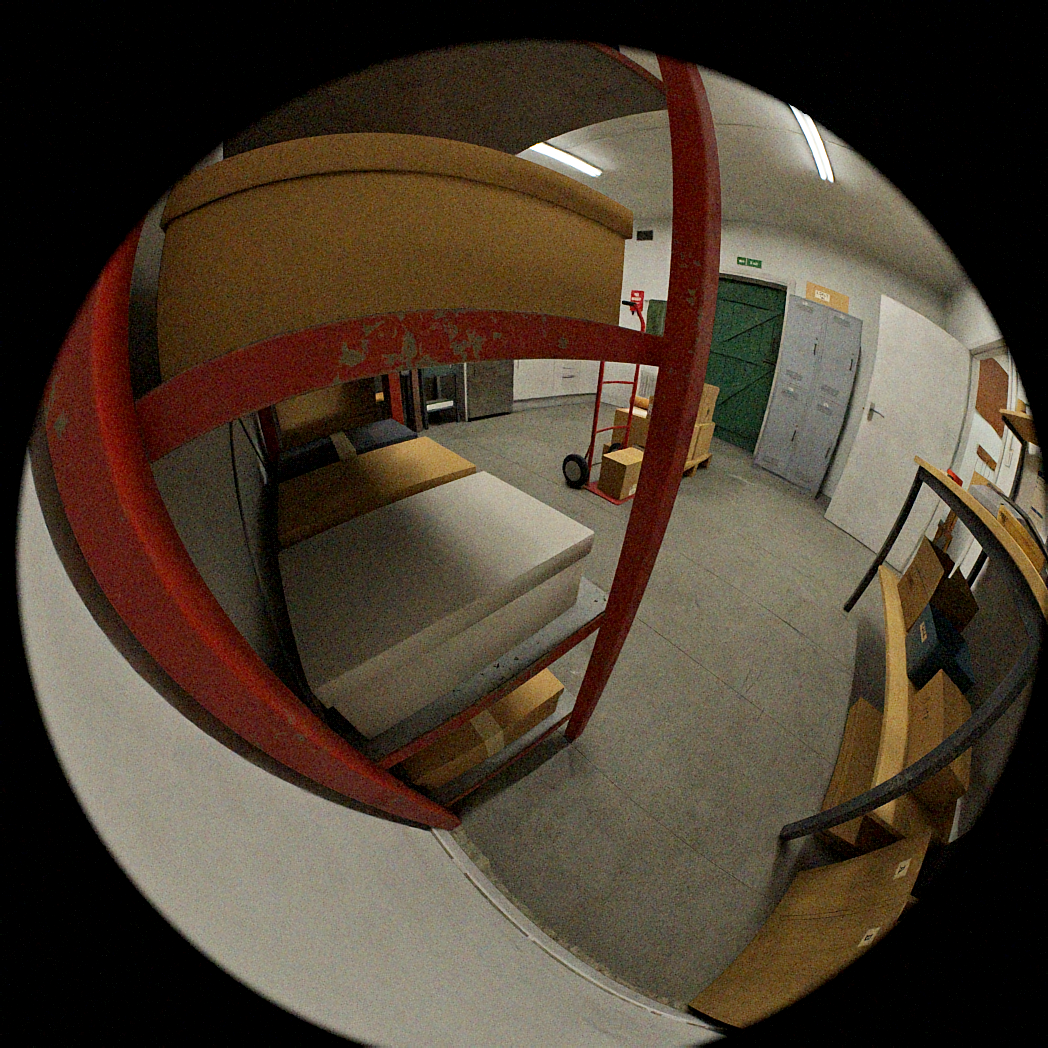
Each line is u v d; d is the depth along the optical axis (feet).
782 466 7.565
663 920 1.093
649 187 4.617
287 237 0.199
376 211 0.259
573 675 2.980
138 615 0.169
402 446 2.021
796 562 4.582
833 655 2.949
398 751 0.916
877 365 3.325
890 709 1.261
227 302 0.202
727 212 4.591
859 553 5.012
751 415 9.157
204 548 0.583
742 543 4.943
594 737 2.469
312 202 0.177
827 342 4.690
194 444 0.596
